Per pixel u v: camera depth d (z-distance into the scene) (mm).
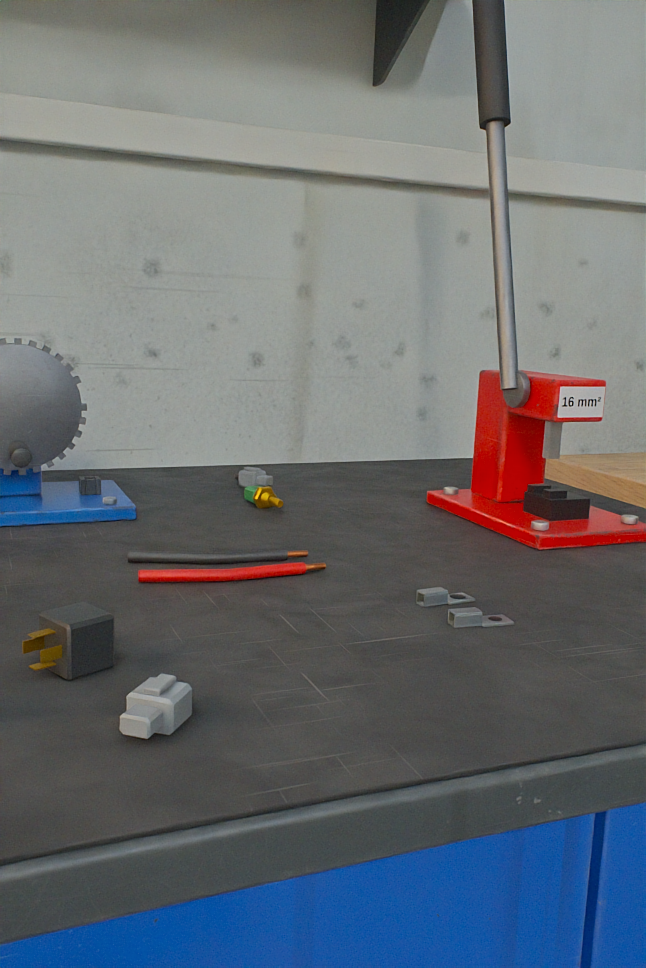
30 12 866
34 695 402
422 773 346
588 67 1108
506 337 749
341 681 429
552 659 468
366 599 554
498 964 412
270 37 956
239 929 355
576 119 1116
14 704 392
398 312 1076
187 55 928
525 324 1147
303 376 1045
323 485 916
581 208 1144
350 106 1004
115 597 540
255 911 356
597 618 536
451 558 657
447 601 552
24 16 865
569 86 1103
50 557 620
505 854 401
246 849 314
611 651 483
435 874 388
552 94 1097
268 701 404
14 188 890
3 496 752
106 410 966
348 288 1045
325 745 365
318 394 1057
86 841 295
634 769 379
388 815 335
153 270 956
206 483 903
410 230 1061
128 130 899
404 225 1056
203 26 928
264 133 951
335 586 578
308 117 988
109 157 918
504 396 769
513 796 357
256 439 1038
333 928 373
